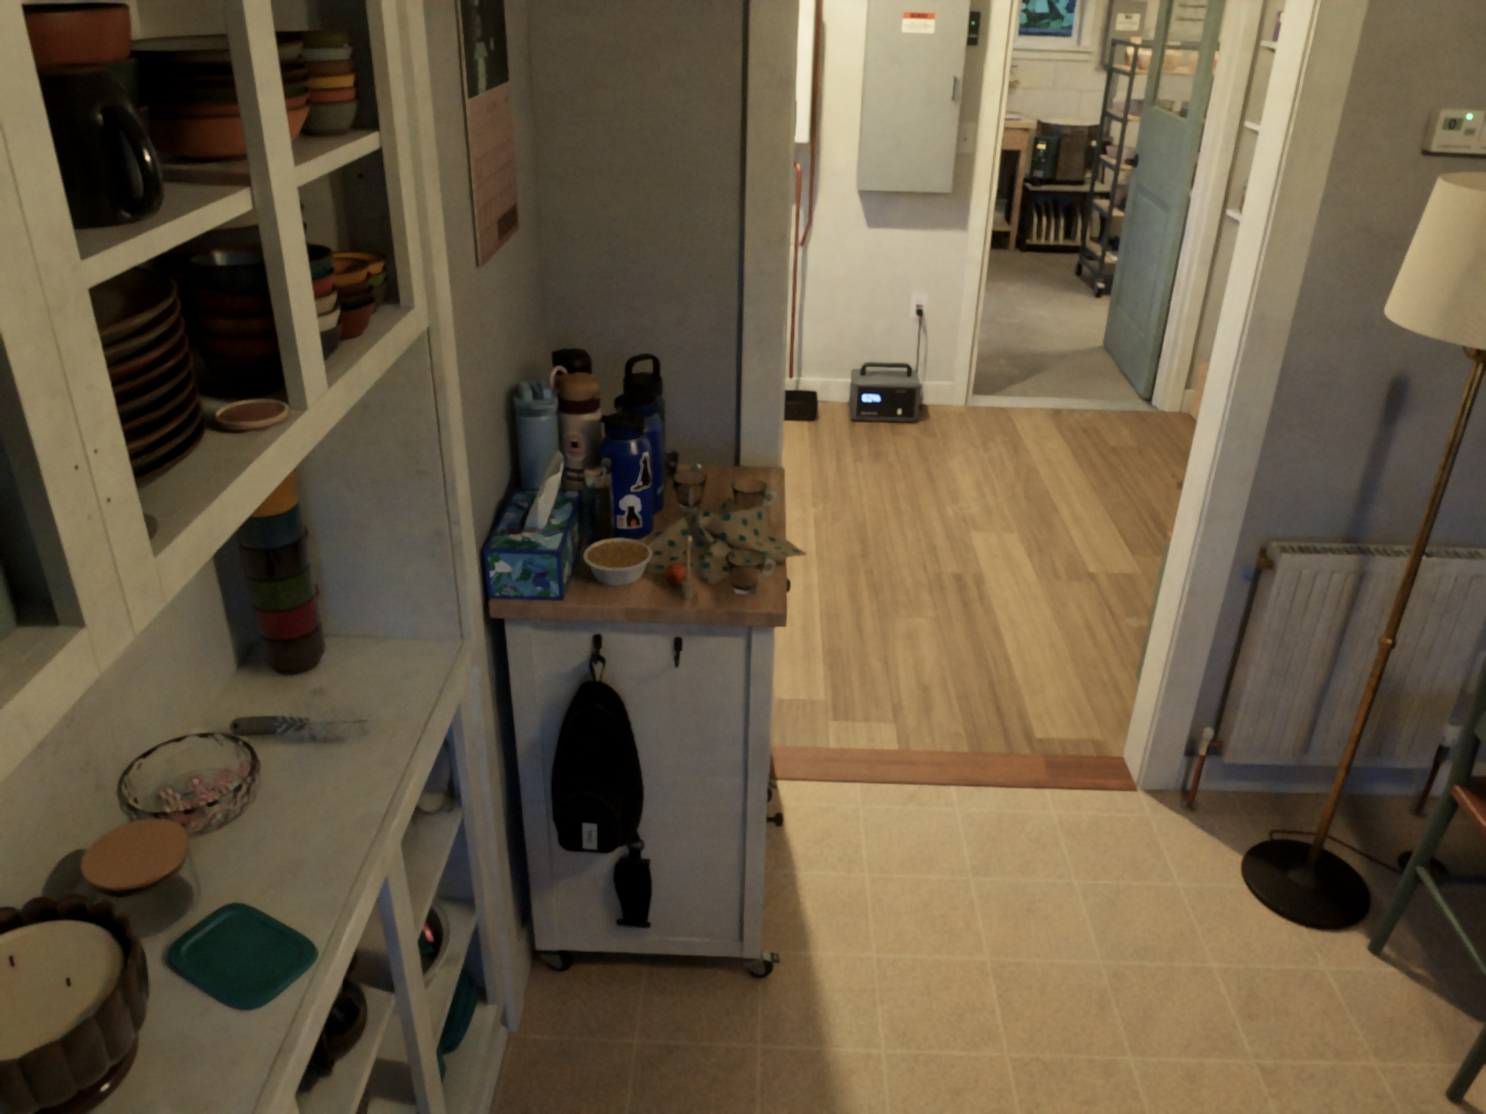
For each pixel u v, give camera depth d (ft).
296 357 3.475
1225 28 14.476
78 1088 3.123
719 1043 6.855
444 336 4.880
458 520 5.250
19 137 2.116
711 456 7.854
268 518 4.823
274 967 3.713
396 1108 5.140
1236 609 8.293
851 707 9.978
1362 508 7.879
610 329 7.450
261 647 5.178
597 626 6.062
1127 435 15.860
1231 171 15.127
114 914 3.418
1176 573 8.347
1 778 2.129
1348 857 8.374
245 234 4.001
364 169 4.465
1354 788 8.983
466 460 5.315
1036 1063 6.760
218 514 2.979
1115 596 11.809
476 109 5.405
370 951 5.002
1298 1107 6.503
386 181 4.373
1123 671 10.558
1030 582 12.043
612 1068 6.683
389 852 4.303
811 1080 6.636
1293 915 7.784
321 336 3.864
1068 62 25.640
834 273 15.960
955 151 14.722
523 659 6.142
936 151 14.711
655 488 6.779
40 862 3.817
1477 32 6.433
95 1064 3.107
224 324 3.467
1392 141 6.734
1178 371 16.404
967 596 11.754
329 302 3.861
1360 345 7.332
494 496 6.149
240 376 3.556
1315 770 8.910
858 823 8.639
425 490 5.159
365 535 5.278
